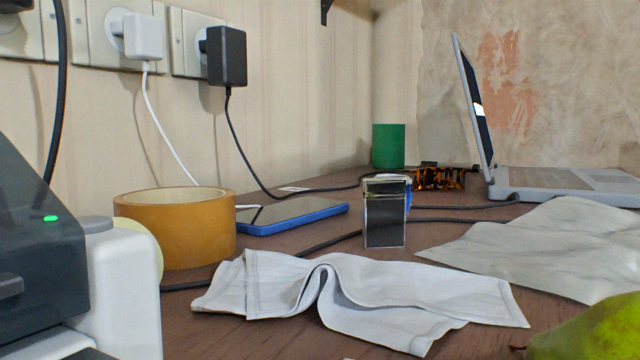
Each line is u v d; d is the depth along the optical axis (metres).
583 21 0.926
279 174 0.791
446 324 0.235
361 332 0.230
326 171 0.951
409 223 0.485
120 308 0.133
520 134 1.006
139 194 0.390
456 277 0.300
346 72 1.011
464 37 1.036
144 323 0.140
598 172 0.775
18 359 0.115
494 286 0.290
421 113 1.104
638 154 0.909
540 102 0.980
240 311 0.255
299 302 0.259
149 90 0.532
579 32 0.931
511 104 1.007
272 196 0.595
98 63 0.464
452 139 1.076
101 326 0.129
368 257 0.367
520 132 1.005
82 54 0.448
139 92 0.520
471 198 0.634
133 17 0.455
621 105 0.913
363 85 1.101
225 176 0.663
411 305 0.256
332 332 0.238
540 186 0.618
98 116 0.475
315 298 0.257
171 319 0.254
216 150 0.642
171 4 0.554
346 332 0.234
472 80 0.735
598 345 0.138
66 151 0.447
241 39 0.588
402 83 1.117
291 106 0.813
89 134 0.468
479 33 1.021
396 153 0.995
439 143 1.092
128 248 0.134
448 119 1.075
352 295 0.261
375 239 0.389
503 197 0.605
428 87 1.088
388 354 0.216
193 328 0.243
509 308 0.264
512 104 1.006
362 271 0.311
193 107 0.597
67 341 0.125
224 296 0.279
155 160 0.546
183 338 0.232
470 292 0.284
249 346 0.224
